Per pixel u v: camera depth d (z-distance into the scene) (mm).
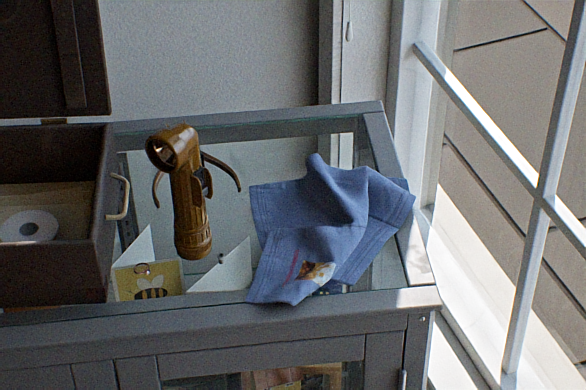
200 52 1827
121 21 1731
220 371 1298
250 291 1270
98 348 1241
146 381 1294
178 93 1868
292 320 1240
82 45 1311
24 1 1282
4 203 1369
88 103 1349
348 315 1245
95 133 1359
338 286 1601
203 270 2190
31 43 1308
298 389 1489
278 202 1387
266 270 1289
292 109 1543
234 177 1417
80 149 1376
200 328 1231
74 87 1329
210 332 1236
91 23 1298
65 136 1360
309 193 1395
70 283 1233
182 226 1279
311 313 1245
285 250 1305
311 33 1888
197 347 1261
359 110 1539
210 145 1974
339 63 1831
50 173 1402
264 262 1294
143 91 1837
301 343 1279
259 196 1396
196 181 1220
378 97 1912
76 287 1238
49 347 1220
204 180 1241
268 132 1554
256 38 1851
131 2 1714
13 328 1235
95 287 1240
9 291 1237
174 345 1254
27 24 1296
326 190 1349
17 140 1361
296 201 1388
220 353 1274
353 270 1294
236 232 2152
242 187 2075
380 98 1915
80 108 1352
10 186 1407
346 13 1761
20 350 1217
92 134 1360
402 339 1296
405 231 1347
